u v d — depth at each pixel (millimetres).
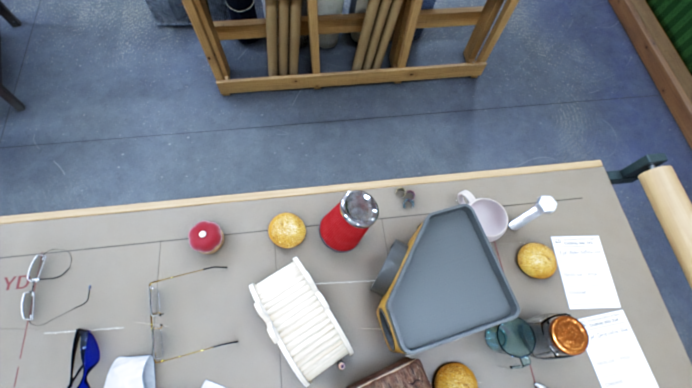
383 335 674
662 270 1672
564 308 705
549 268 702
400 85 2032
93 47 2054
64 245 716
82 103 1906
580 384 654
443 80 2058
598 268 739
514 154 1885
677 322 1583
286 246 713
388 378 536
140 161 1787
